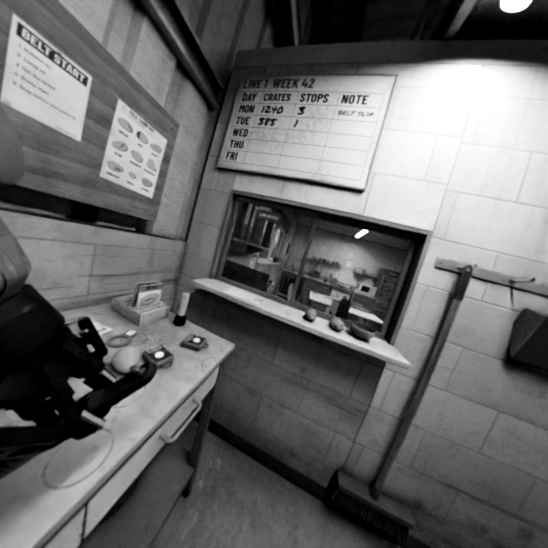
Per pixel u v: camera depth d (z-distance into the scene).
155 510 0.550
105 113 0.521
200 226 1.034
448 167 0.682
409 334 0.726
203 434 0.683
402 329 0.734
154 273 0.904
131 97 0.571
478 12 0.614
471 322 0.661
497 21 0.618
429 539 0.692
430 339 0.703
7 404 0.108
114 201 0.623
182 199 1.005
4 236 0.109
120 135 0.577
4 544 0.160
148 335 0.580
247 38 1.076
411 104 0.717
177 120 0.828
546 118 0.586
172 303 1.098
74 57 0.423
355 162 0.772
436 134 0.692
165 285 1.001
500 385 0.630
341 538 0.711
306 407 0.854
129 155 0.623
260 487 0.821
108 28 0.509
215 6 0.804
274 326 0.902
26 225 0.442
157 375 0.438
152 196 0.759
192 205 1.101
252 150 0.919
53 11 0.368
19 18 0.332
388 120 0.745
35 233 0.462
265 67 0.914
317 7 1.912
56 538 0.207
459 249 0.673
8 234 0.115
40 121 0.406
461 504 0.661
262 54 0.919
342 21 2.552
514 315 0.620
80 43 0.424
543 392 0.591
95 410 0.169
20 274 0.116
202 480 0.786
